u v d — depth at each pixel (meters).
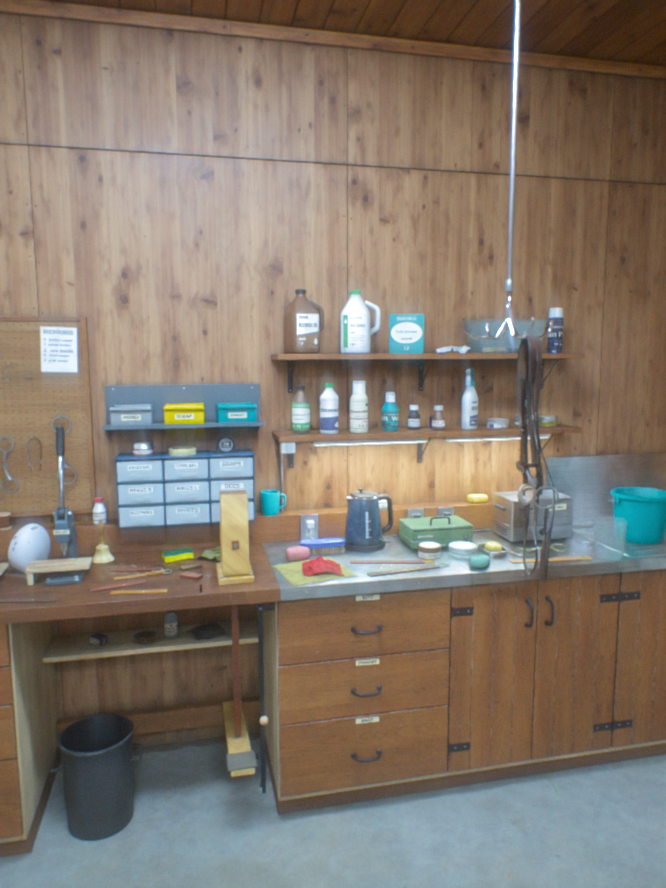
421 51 2.672
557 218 2.914
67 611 2.044
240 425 2.551
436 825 2.341
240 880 2.097
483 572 2.343
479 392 2.940
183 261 2.593
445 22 2.529
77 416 2.561
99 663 2.725
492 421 2.805
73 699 2.721
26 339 2.485
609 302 3.023
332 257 2.719
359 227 2.728
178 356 2.635
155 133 2.510
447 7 2.421
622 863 2.161
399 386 2.854
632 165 2.960
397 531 2.838
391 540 2.752
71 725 2.384
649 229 3.019
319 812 2.410
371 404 2.838
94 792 2.239
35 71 2.395
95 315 2.548
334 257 2.720
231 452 2.629
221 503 2.203
